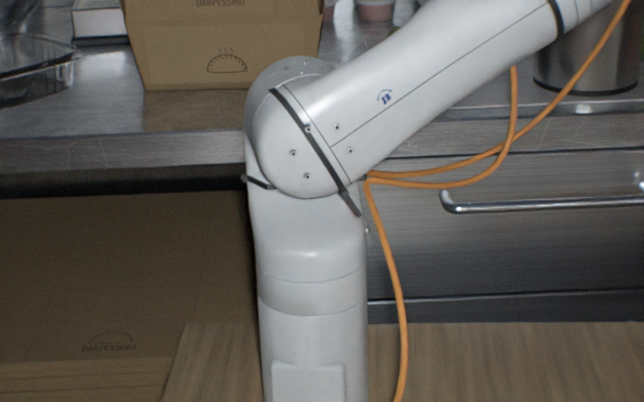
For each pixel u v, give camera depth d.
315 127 0.780
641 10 1.158
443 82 0.790
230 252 1.541
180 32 1.212
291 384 0.885
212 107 1.193
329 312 0.858
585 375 1.022
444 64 0.784
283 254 0.842
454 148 1.146
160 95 1.238
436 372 1.035
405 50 0.780
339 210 0.871
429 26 0.780
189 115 1.171
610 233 1.197
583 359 1.048
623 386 1.003
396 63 0.780
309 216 0.862
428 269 1.206
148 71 1.239
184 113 1.178
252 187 0.877
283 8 1.190
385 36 1.438
